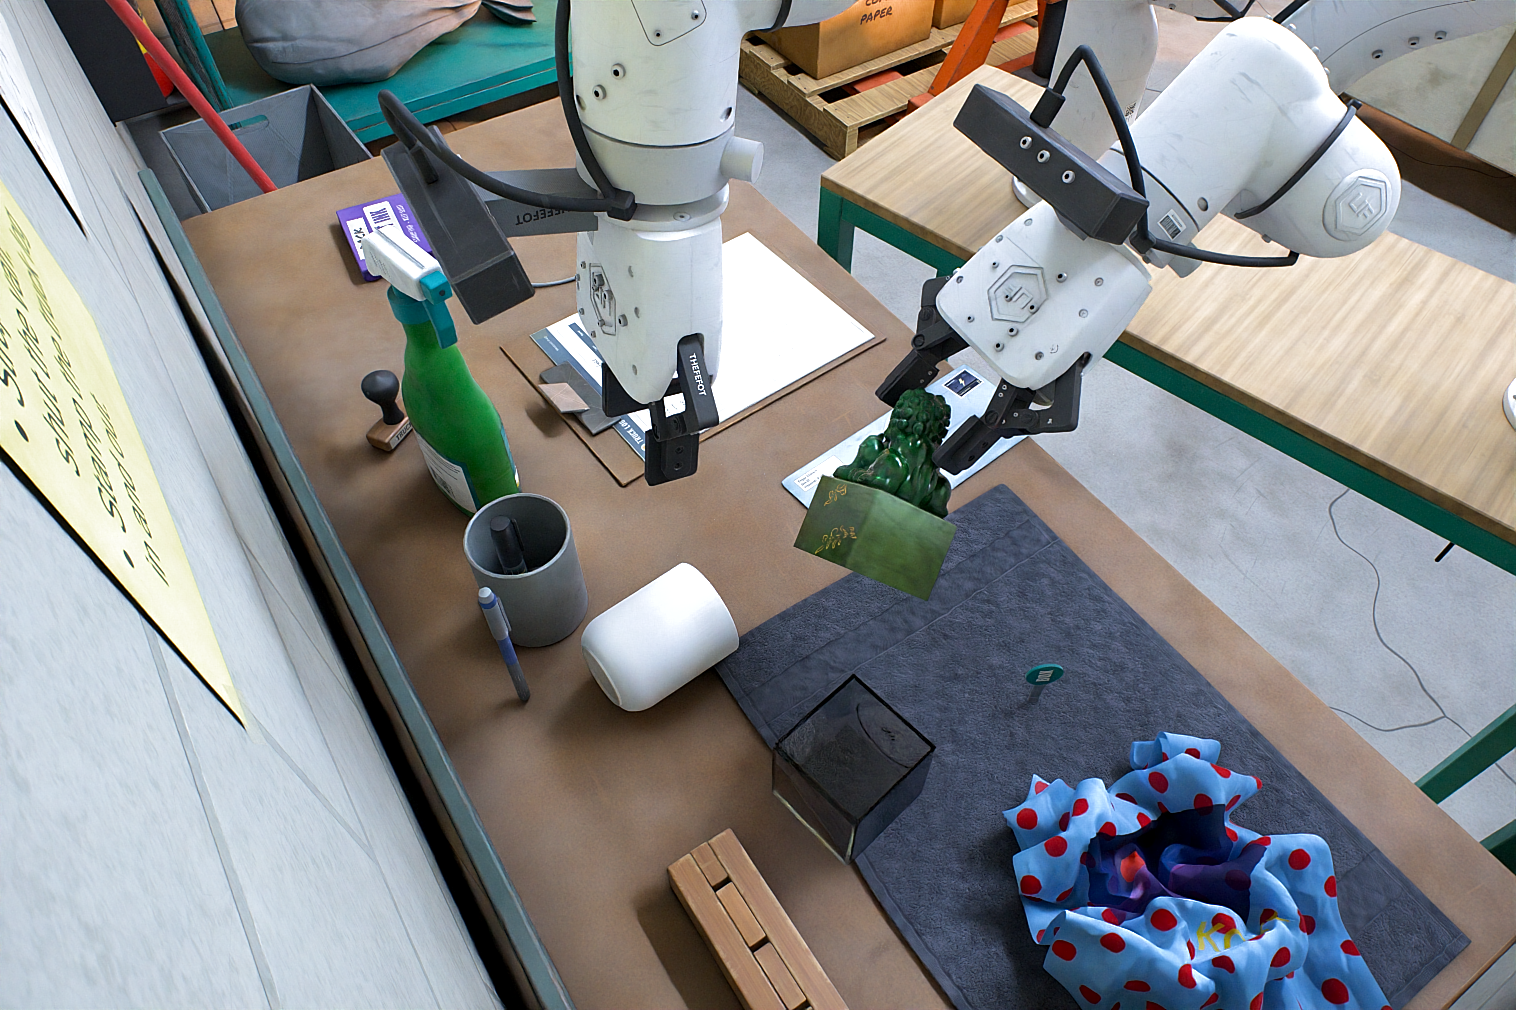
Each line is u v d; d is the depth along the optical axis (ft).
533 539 2.716
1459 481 2.901
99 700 0.603
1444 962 2.180
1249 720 2.546
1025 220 2.099
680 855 2.339
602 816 2.396
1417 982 2.155
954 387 3.247
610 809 2.406
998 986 2.151
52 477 0.728
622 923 2.246
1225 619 2.728
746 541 2.888
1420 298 3.386
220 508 1.648
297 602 2.110
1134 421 7.276
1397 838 2.362
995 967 2.174
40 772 0.472
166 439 1.444
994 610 2.727
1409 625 6.229
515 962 3.025
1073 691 2.578
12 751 0.455
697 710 2.564
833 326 3.416
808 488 2.992
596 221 1.605
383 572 2.824
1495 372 3.171
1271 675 2.624
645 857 2.336
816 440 3.125
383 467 3.059
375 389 2.944
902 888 2.276
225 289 3.562
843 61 9.367
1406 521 6.721
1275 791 2.415
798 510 2.957
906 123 4.034
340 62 8.369
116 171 3.771
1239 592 6.378
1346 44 2.133
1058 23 8.424
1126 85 3.289
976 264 2.140
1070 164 1.726
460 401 2.598
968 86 4.203
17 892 0.396
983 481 3.024
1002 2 8.556
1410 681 5.993
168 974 0.497
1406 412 3.067
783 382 3.253
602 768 2.469
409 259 2.278
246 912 0.673
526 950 1.994
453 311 3.490
